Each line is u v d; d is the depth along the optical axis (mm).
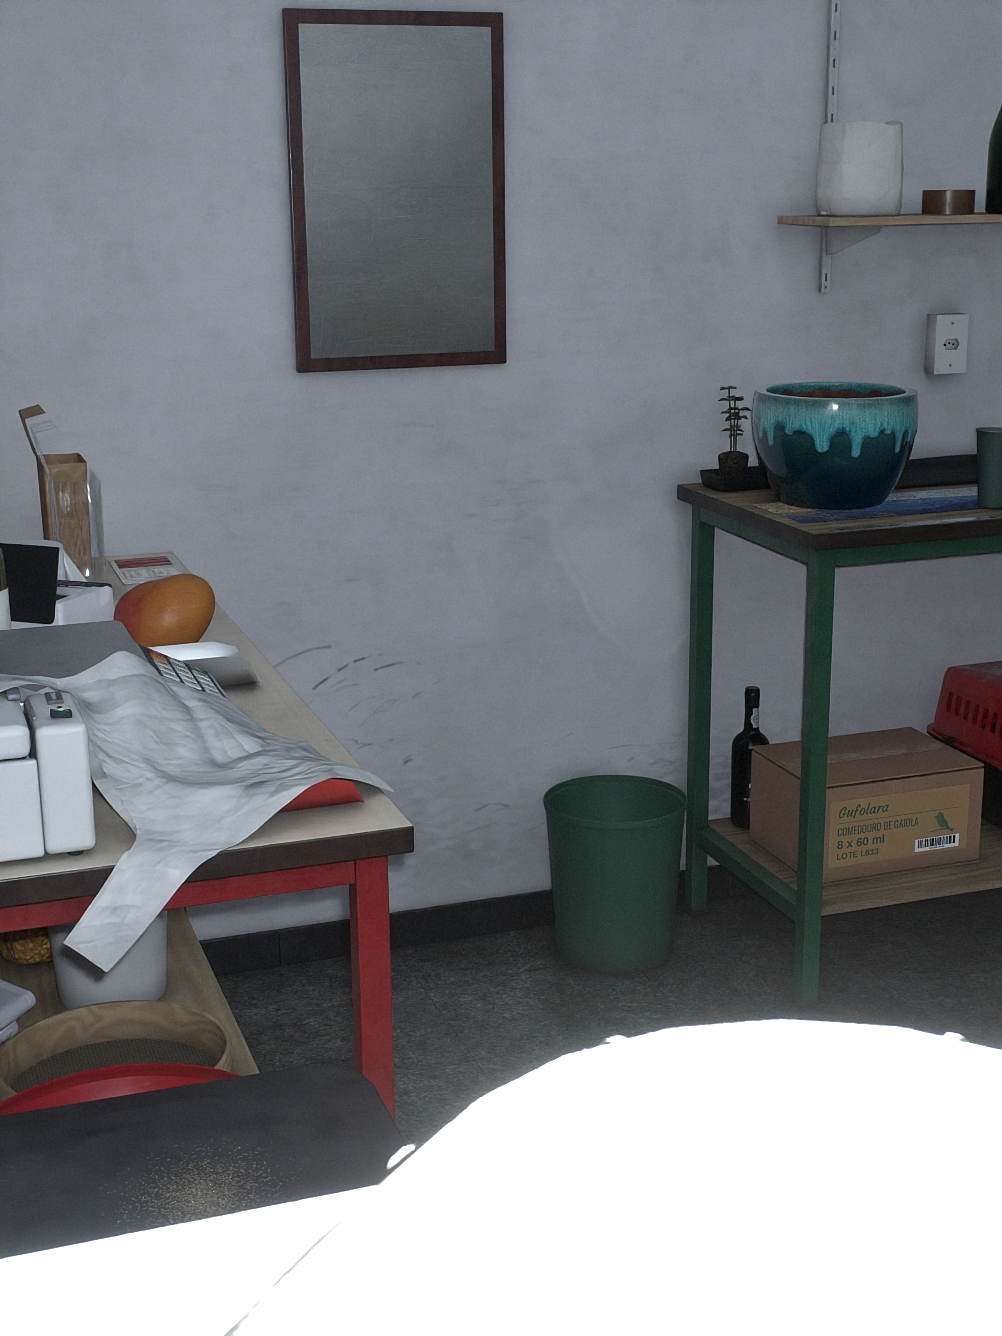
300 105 3113
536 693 3561
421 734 3500
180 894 1789
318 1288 253
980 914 3720
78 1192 1553
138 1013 2771
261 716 2207
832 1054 284
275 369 3227
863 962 3500
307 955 3523
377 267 3227
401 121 3177
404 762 3503
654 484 3533
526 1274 229
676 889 3492
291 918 3505
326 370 3244
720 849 3555
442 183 3229
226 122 3093
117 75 3015
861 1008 3308
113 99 3022
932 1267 226
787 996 3359
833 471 3171
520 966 3498
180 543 3248
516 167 3283
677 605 3617
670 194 3395
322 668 3398
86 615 2394
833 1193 238
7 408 3089
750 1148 247
